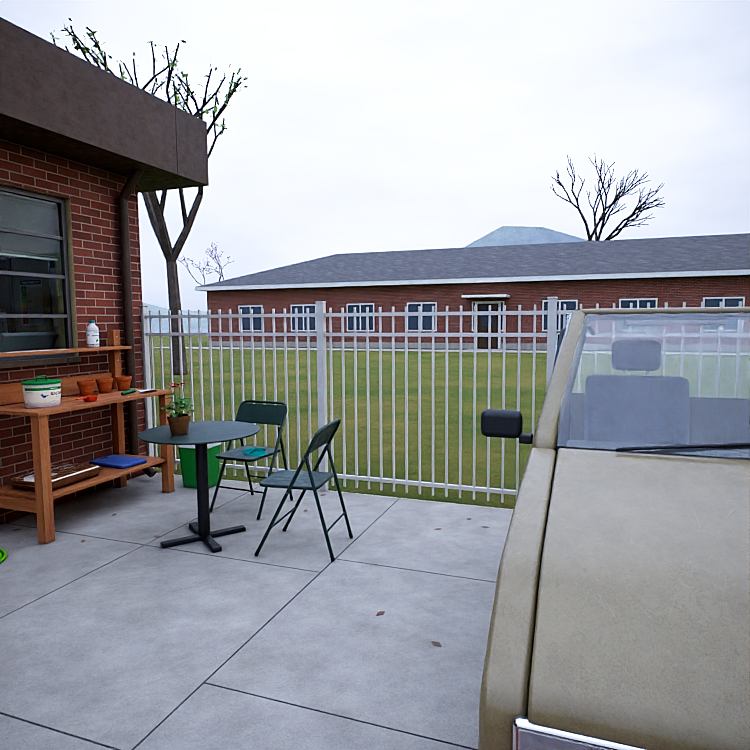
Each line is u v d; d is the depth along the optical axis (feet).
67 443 15.245
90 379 15.534
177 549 11.975
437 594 9.932
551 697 3.741
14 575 10.804
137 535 12.776
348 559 11.410
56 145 13.950
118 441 16.350
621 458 6.310
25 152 13.927
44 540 12.307
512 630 4.197
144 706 7.100
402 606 9.525
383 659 8.044
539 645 4.019
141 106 15.438
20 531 13.075
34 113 12.500
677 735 3.463
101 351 16.235
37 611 9.452
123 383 15.650
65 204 15.211
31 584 10.427
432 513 14.075
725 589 4.118
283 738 6.539
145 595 9.976
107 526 13.352
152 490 16.167
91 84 13.893
